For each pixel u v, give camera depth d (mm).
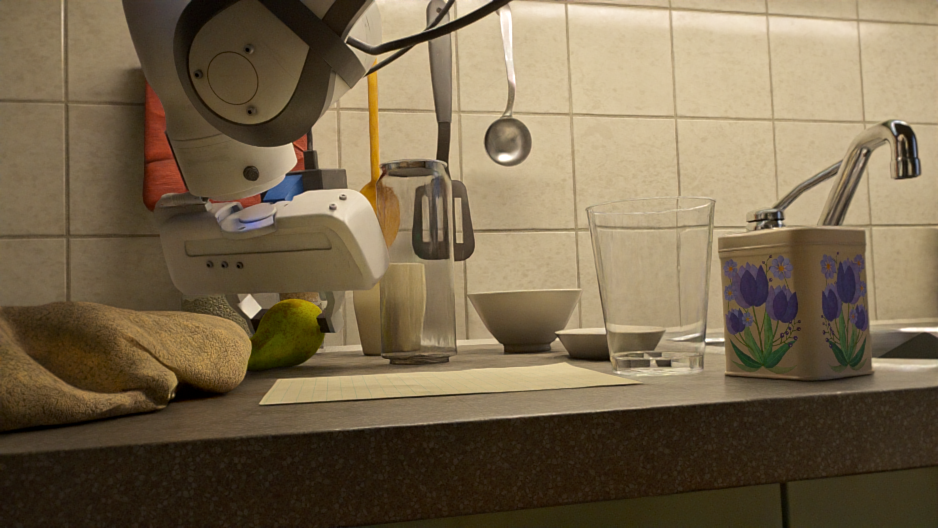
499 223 974
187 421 352
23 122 850
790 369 429
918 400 380
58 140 858
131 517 292
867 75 1120
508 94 904
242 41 442
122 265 866
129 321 419
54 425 355
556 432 334
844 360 433
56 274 849
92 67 870
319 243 616
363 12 452
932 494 426
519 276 977
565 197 998
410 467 318
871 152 770
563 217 995
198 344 445
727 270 465
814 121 1094
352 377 539
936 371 444
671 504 388
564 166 1000
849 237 441
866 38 1124
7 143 845
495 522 366
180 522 296
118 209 868
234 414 371
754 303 449
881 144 751
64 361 386
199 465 299
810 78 1097
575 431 336
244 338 488
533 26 1001
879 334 905
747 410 357
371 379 518
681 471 347
